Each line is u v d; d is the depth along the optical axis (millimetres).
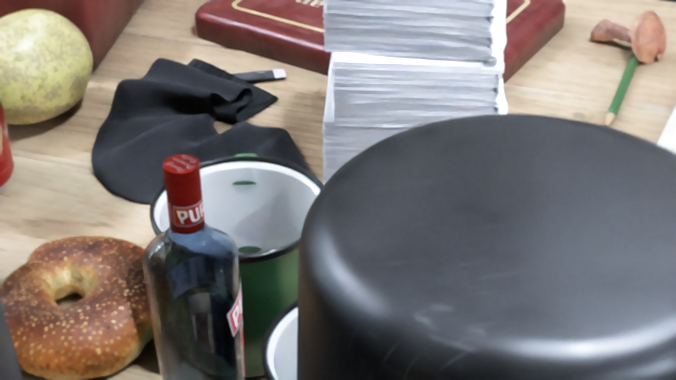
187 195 452
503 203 189
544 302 168
